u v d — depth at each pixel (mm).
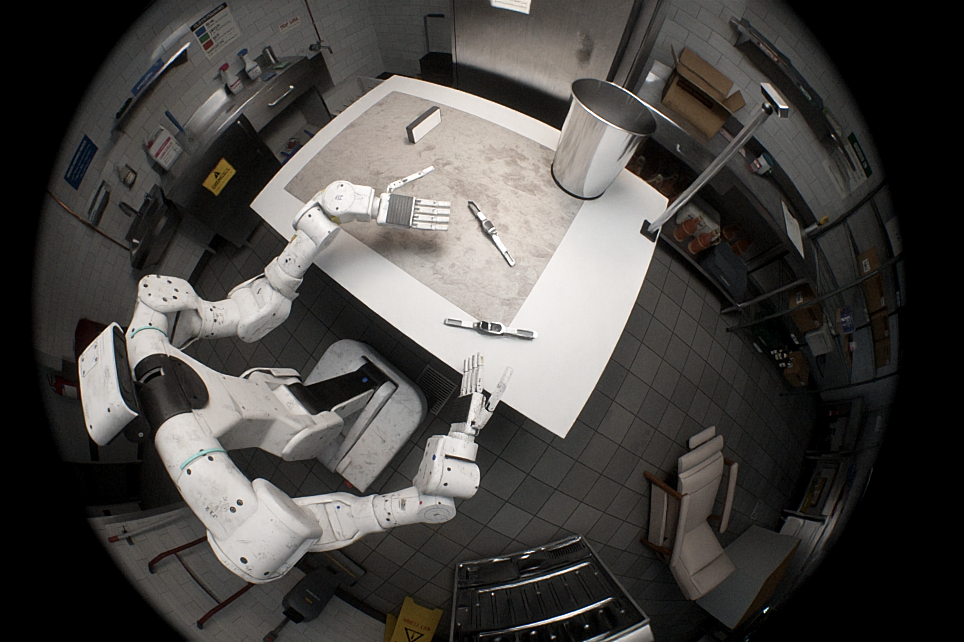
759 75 399
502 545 1156
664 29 617
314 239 534
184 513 561
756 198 700
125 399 101
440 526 1195
